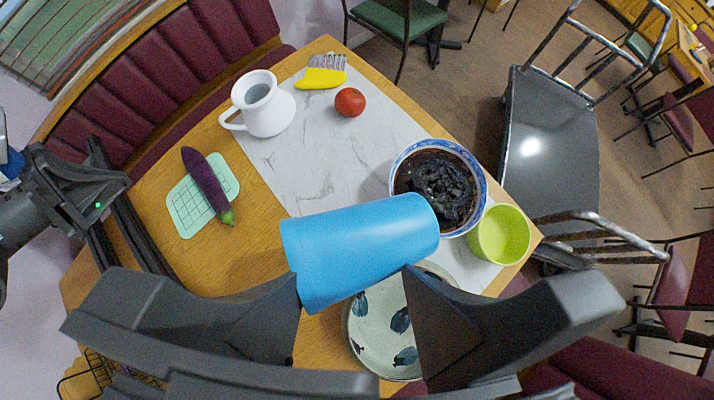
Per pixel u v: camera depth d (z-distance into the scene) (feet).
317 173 1.416
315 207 1.359
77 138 1.789
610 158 3.933
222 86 2.891
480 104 4.337
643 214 3.517
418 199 0.487
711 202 3.371
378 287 1.165
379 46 4.829
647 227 3.424
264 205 1.378
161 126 2.901
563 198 2.800
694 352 2.291
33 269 1.056
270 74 1.249
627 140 4.054
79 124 1.727
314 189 1.389
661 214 3.468
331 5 3.480
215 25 2.250
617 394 0.887
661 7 1.287
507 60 4.694
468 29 4.998
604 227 1.432
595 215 1.441
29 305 0.873
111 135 2.176
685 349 2.393
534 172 2.923
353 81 1.598
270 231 1.334
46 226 0.425
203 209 1.372
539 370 1.667
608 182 3.779
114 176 0.673
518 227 1.173
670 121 2.635
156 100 2.368
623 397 0.831
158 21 1.778
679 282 1.779
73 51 1.471
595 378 1.137
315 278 0.390
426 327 0.307
